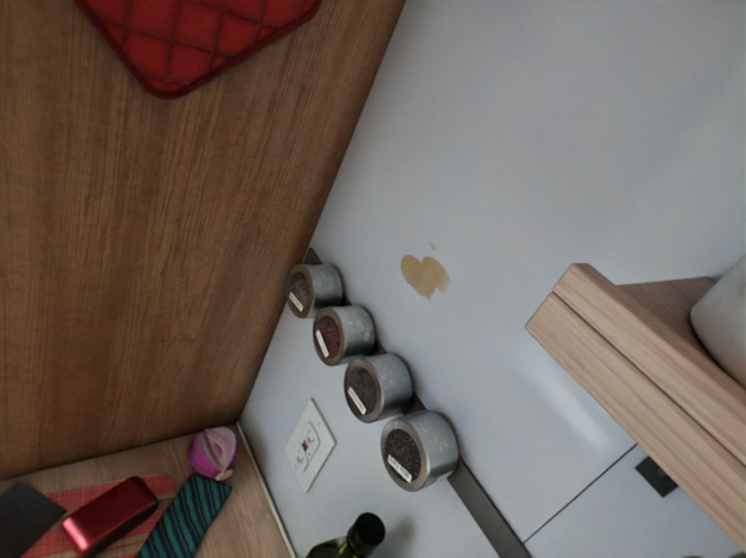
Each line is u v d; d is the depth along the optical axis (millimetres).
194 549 609
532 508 368
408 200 462
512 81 368
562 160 339
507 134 374
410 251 462
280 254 588
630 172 304
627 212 306
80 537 543
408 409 466
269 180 507
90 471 637
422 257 450
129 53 352
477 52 393
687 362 130
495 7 378
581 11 325
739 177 261
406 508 480
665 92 287
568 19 332
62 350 511
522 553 371
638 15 297
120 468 656
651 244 296
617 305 143
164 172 440
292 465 647
